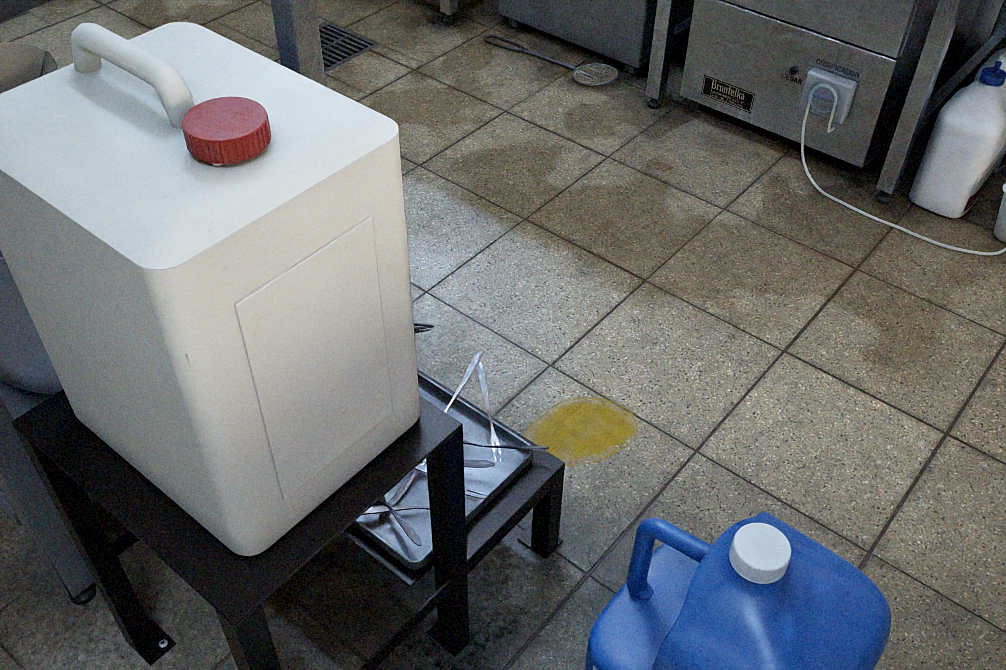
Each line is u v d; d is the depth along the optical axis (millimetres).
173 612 1351
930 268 1915
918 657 1319
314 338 796
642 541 1111
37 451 1006
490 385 1671
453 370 1695
